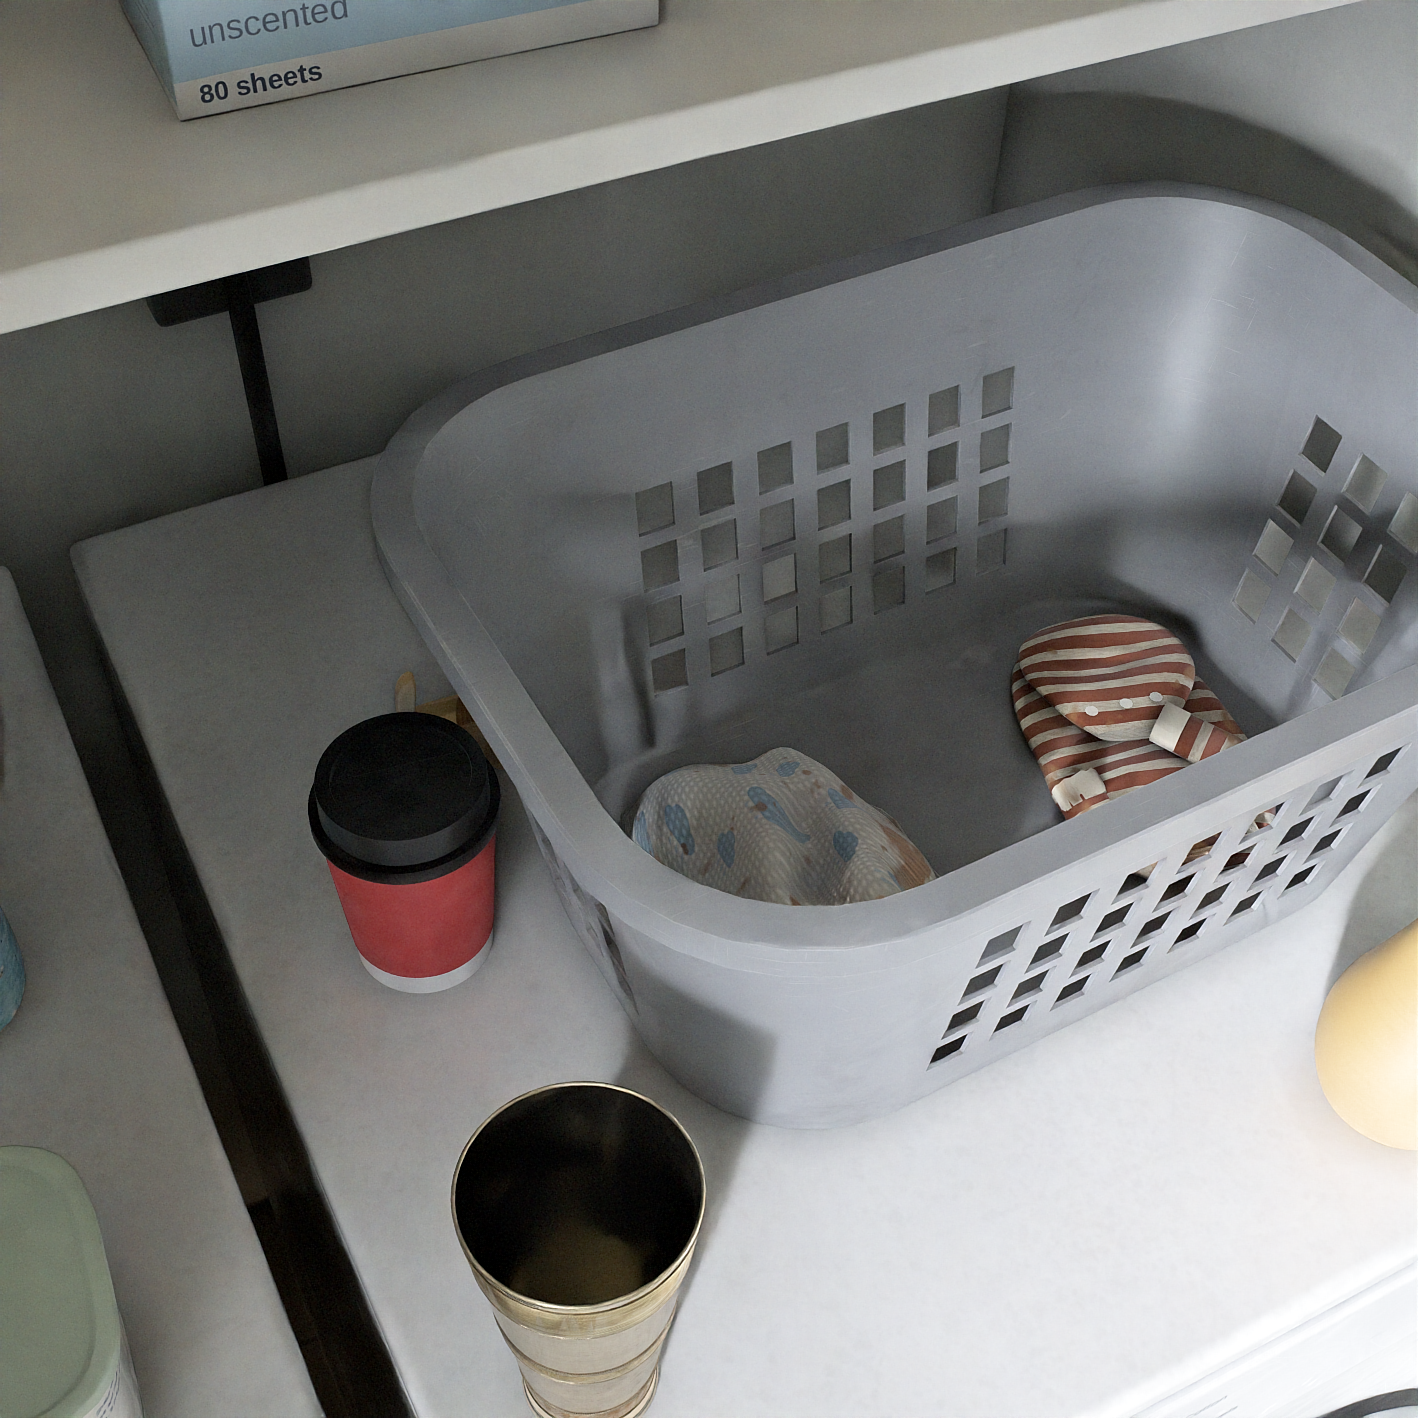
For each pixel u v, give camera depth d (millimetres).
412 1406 786
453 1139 846
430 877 821
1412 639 936
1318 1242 821
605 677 956
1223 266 968
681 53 626
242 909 931
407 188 573
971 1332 790
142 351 1167
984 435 1201
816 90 620
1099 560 1076
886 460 971
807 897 902
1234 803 688
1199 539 1046
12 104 595
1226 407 1003
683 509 922
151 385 1187
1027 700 1016
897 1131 855
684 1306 794
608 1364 683
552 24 622
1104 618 1039
